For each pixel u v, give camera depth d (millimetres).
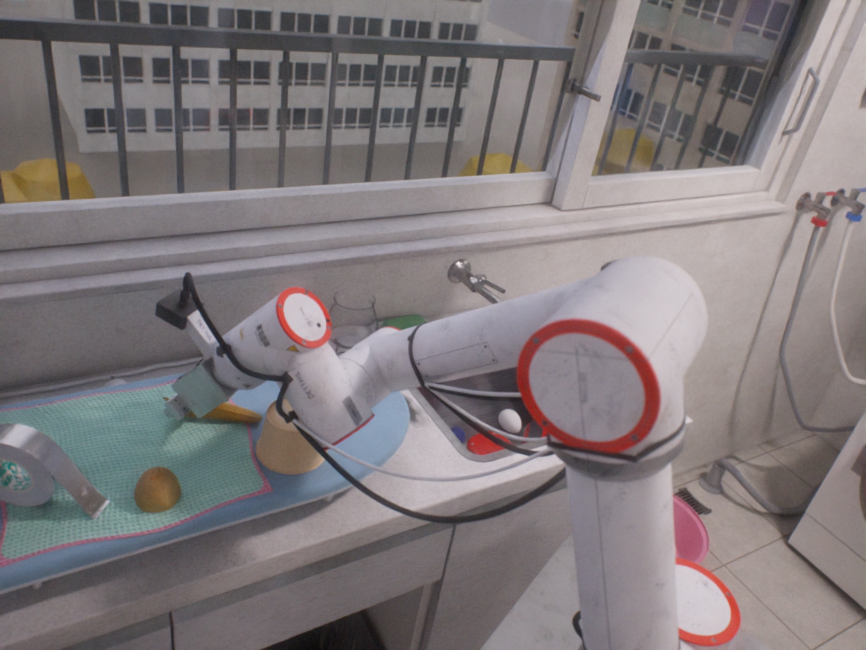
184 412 958
